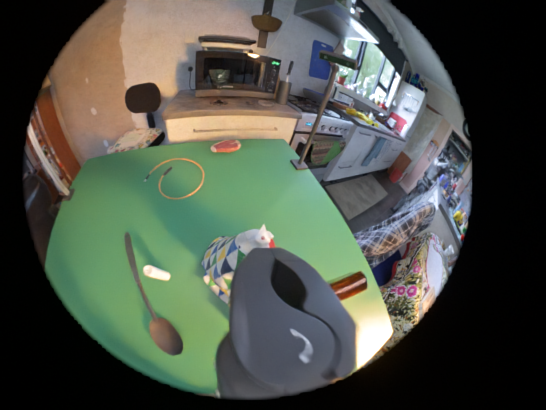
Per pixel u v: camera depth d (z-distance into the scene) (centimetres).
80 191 30.1
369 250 49.4
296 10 56.9
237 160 54.7
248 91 77.1
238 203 40.5
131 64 62.3
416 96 101.3
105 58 45.8
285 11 59.9
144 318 13.9
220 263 16.6
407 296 16.5
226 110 62.0
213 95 73.9
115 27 31.1
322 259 29.9
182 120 61.4
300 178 51.9
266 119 74.3
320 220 39.0
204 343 13.4
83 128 72.5
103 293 13.4
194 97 76.0
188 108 59.8
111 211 29.9
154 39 56.2
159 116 104.2
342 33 64.8
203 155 54.4
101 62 45.9
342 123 89.5
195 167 48.9
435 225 37.6
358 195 159.6
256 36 76.7
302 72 107.5
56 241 13.1
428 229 43.9
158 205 35.5
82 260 15.9
